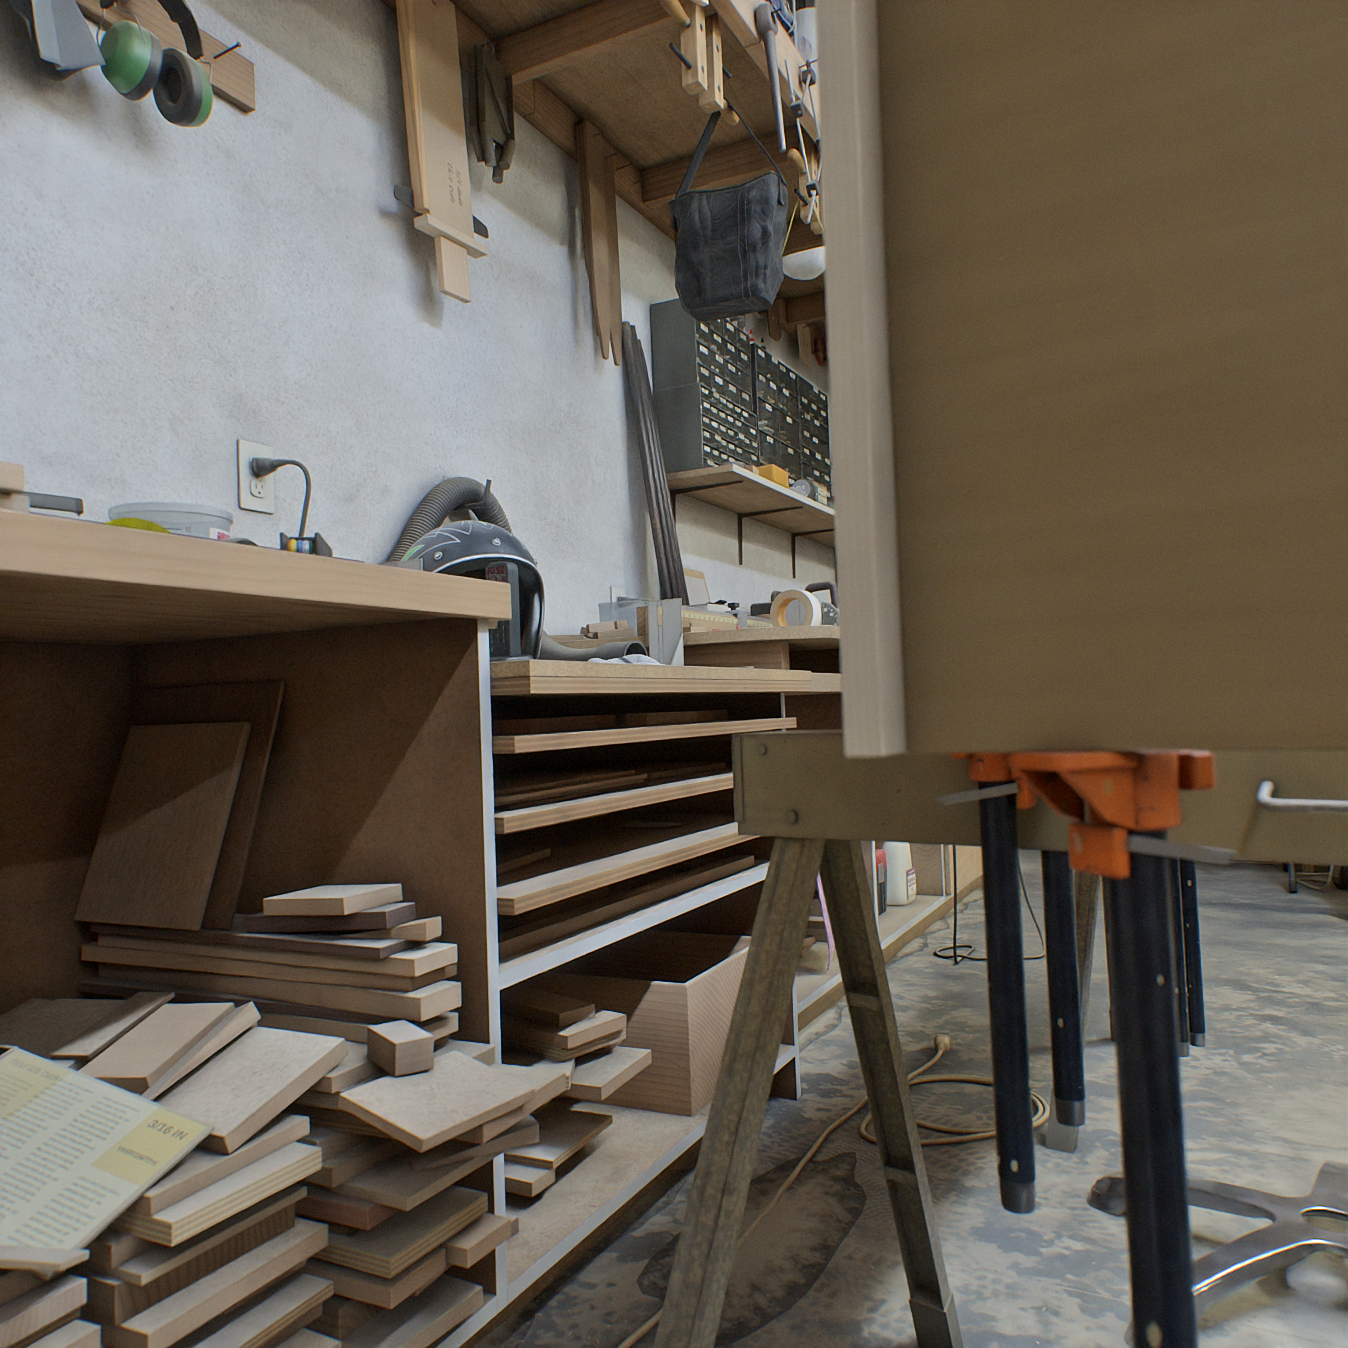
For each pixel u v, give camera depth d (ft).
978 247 1.622
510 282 8.155
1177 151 1.484
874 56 1.696
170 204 5.515
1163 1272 1.551
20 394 4.778
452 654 3.993
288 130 6.250
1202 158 1.468
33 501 4.108
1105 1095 6.447
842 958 3.432
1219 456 1.453
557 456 8.620
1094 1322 4.151
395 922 3.798
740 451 10.678
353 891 3.908
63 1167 2.934
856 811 2.931
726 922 6.741
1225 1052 7.146
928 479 1.658
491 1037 3.900
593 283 8.759
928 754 2.808
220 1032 3.545
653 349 10.139
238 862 4.156
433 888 4.020
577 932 4.644
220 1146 3.115
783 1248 4.742
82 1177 2.906
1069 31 1.559
